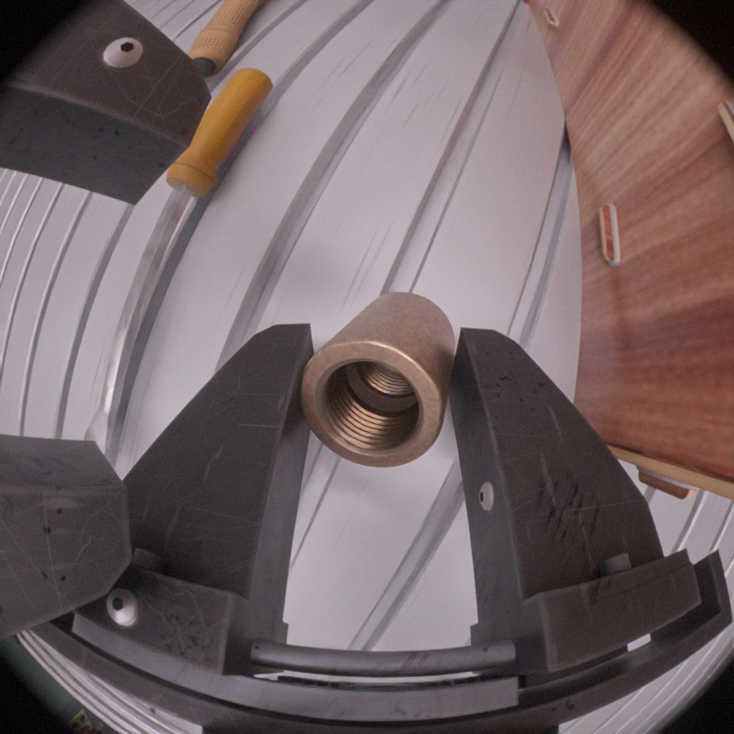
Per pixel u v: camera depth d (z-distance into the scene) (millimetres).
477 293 125
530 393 74
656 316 73
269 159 132
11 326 149
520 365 82
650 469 64
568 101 115
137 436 133
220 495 55
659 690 106
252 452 62
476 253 125
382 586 124
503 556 52
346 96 130
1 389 145
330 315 128
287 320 129
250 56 136
